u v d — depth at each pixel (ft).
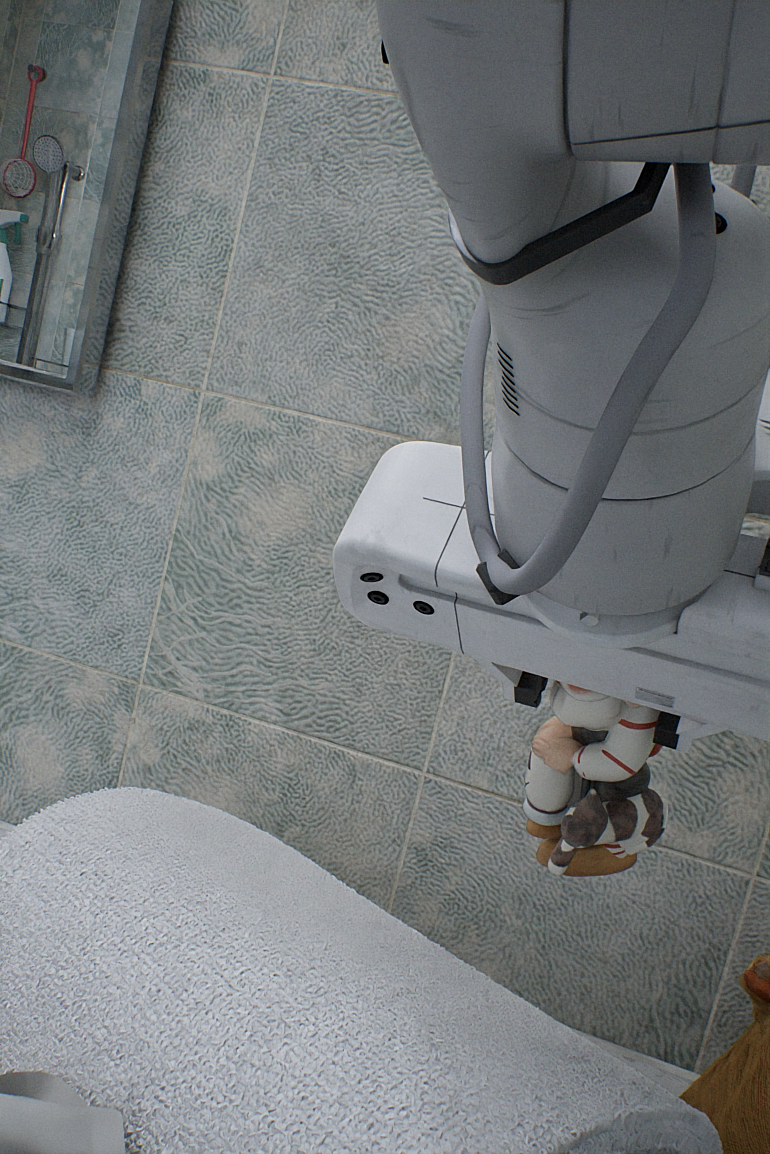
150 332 2.395
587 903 2.201
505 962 2.255
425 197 2.209
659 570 0.992
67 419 2.463
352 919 1.626
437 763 2.271
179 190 2.356
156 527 2.418
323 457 2.301
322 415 2.296
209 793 2.420
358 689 2.309
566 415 0.857
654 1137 1.269
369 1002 1.356
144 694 2.450
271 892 1.623
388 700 2.292
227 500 2.367
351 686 2.313
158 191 2.370
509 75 0.624
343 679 2.317
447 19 0.612
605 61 0.604
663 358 0.720
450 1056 1.263
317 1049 1.265
